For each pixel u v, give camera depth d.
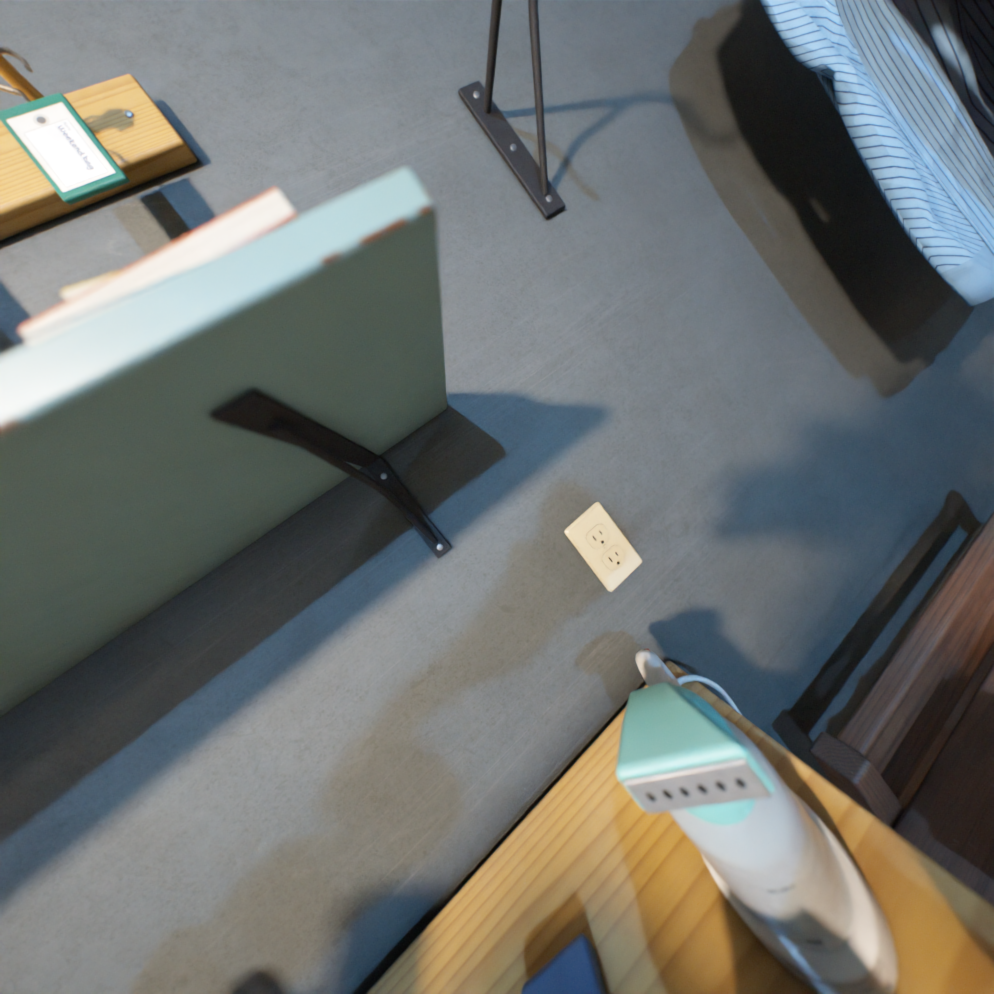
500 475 0.300
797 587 0.362
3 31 0.245
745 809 0.124
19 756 0.215
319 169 0.287
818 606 0.367
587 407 0.325
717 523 0.347
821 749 0.282
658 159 0.369
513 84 0.336
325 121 0.292
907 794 0.273
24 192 0.224
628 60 0.371
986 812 0.234
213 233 0.089
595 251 0.341
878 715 0.279
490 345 0.308
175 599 0.240
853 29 0.265
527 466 0.306
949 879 0.130
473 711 0.278
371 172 0.297
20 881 0.210
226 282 0.074
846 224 0.428
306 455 0.174
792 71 0.429
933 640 0.297
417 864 0.259
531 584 0.298
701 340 0.362
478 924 0.221
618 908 0.183
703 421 0.353
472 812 0.271
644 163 0.364
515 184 0.328
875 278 0.431
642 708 0.147
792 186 0.412
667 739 0.124
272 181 0.278
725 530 0.348
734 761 0.106
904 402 0.424
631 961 0.164
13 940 0.207
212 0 0.279
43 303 0.237
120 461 0.091
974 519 0.435
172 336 0.072
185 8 0.274
